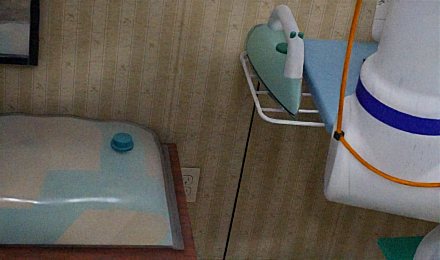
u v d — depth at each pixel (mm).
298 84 1755
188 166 2317
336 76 1881
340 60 1947
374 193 1194
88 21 2043
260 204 2426
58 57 2083
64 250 1826
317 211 2471
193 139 2272
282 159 2351
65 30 2047
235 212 2429
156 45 2104
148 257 1844
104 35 2069
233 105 2232
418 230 2569
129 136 1931
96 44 2079
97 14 2037
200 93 2197
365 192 1196
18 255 1794
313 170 2388
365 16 2146
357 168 1179
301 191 2422
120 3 2030
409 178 1173
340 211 2484
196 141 2277
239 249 2507
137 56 2113
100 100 2165
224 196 2392
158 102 2194
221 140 2287
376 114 1144
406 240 1412
